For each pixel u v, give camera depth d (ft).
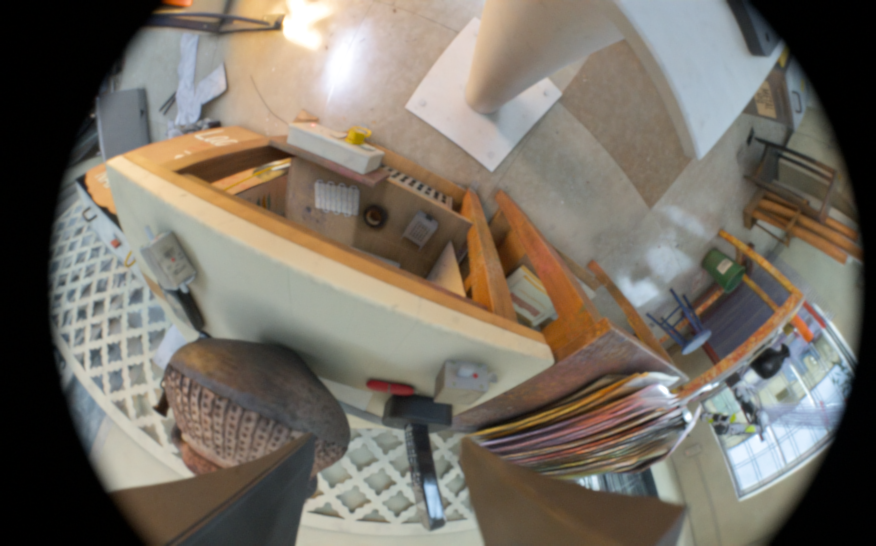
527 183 2.624
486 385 0.596
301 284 0.428
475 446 0.215
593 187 2.582
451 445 2.027
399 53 1.547
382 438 1.867
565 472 0.915
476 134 2.195
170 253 0.291
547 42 0.367
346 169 1.014
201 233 0.313
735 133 1.364
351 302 0.466
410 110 1.991
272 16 0.821
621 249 3.264
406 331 0.536
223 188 1.068
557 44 0.360
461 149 2.353
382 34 1.363
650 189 2.472
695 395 2.622
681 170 2.152
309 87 1.659
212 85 1.111
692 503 2.321
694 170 2.086
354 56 1.503
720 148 1.671
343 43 1.366
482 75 0.920
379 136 2.205
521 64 0.577
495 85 0.946
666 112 1.644
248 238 0.365
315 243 0.492
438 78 1.751
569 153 2.305
